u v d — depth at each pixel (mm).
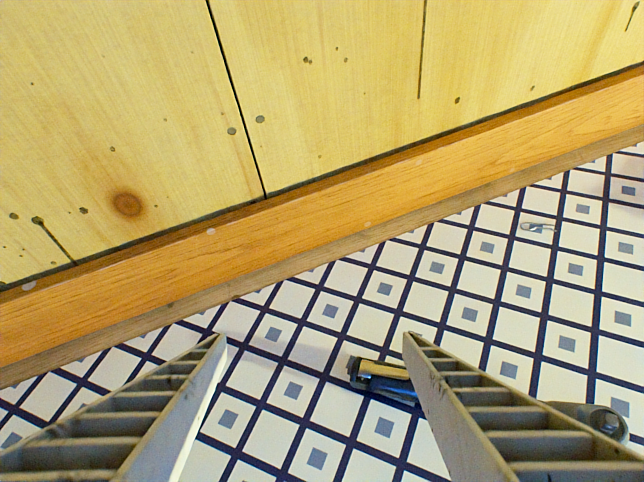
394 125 537
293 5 393
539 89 589
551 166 655
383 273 566
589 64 592
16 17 327
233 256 551
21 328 504
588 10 526
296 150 508
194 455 453
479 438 89
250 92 436
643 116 676
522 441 91
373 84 484
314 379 489
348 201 560
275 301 555
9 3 320
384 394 457
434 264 567
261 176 516
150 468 89
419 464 428
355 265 578
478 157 596
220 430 465
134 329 551
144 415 100
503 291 534
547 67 566
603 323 498
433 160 566
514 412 102
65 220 460
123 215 482
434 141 563
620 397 449
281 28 404
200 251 524
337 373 491
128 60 375
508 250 570
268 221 531
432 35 469
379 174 546
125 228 495
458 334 505
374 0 418
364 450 440
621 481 80
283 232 555
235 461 445
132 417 99
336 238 604
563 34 538
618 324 496
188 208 508
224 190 509
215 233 512
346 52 445
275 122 471
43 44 345
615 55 599
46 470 88
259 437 457
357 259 583
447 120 565
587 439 91
